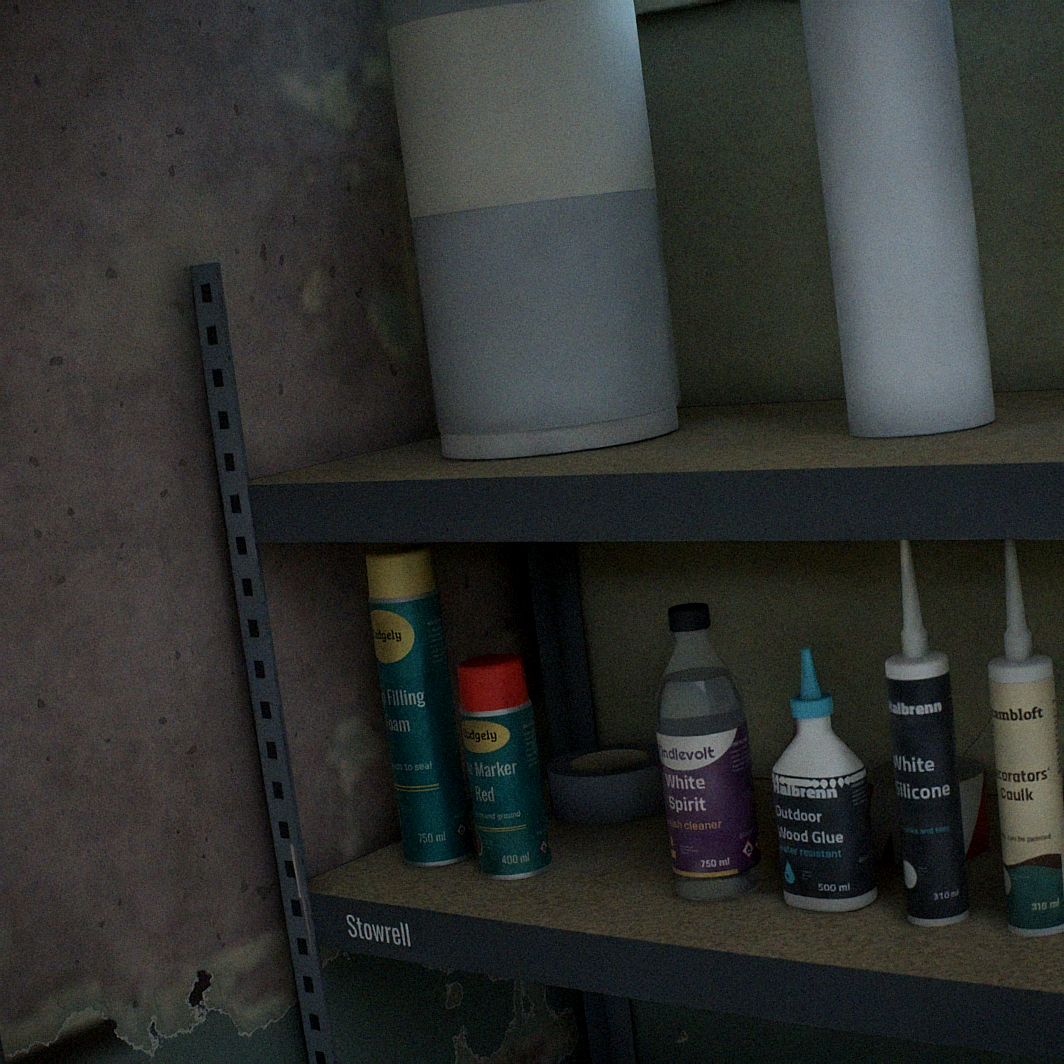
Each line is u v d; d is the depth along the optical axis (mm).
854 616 2063
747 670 2155
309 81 2051
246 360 1989
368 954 1923
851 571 2055
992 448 1522
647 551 2206
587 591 2266
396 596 1958
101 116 1852
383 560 1957
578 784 2069
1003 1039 1517
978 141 1883
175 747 1920
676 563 2185
